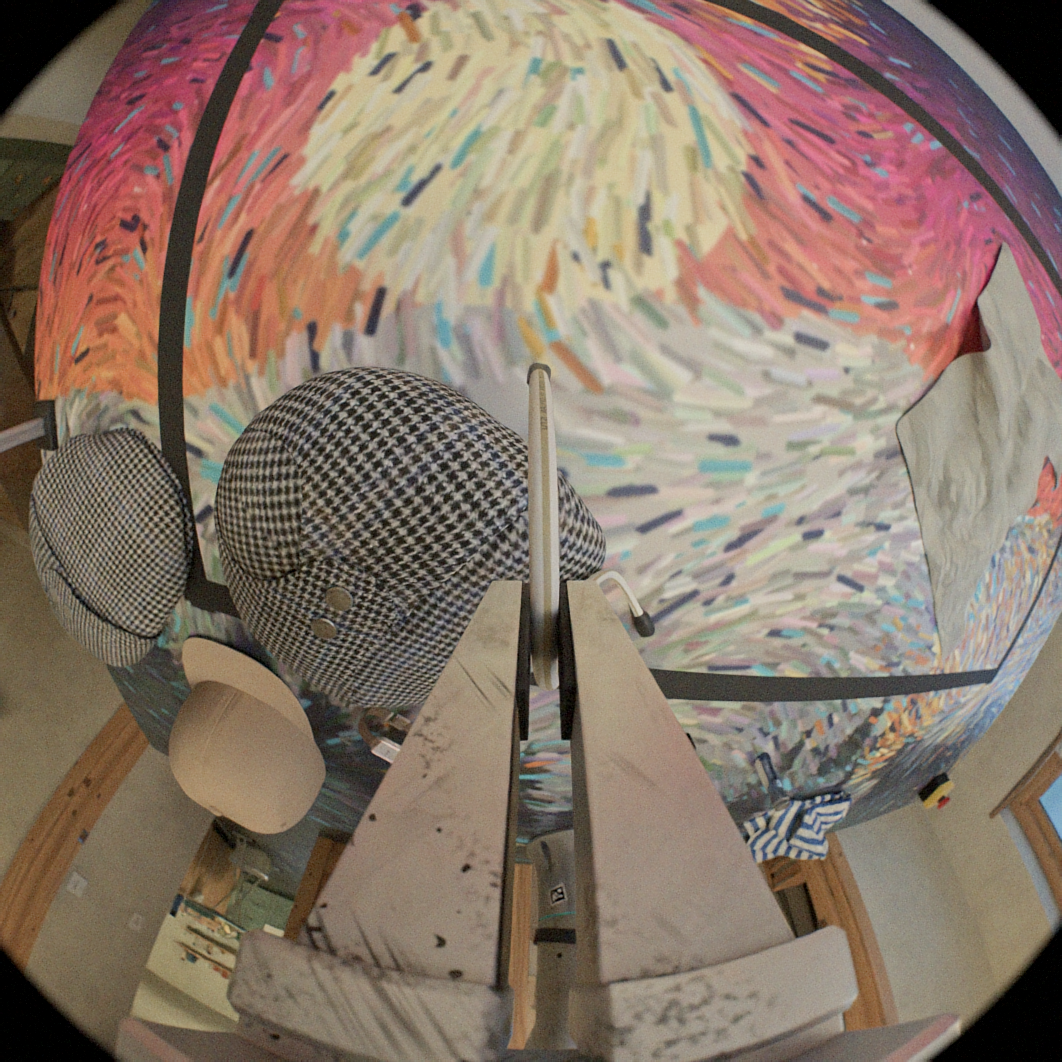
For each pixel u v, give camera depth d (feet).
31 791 1.168
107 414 0.785
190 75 0.335
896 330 0.643
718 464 0.820
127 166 0.447
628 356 0.740
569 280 0.684
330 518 0.539
